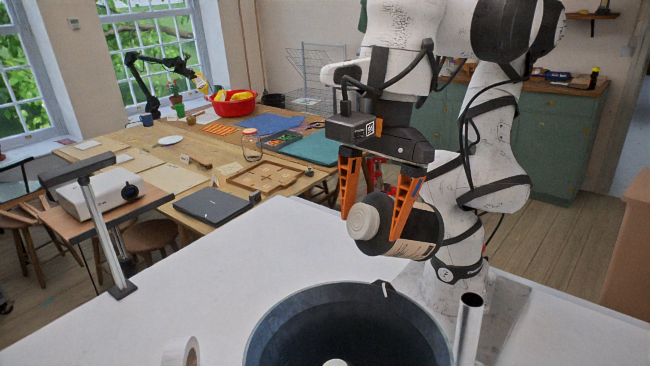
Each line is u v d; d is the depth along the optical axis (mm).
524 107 2959
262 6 4820
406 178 488
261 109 3297
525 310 989
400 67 435
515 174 790
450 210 889
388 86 433
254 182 2064
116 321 1031
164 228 2252
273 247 1284
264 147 2488
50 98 3747
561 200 3078
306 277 1144
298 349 763
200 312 1043
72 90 3542
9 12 3426
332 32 4316
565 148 2893
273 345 707
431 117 3479
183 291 1119
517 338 915
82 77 3577
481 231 900
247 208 1815
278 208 1506
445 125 3417
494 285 1052
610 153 3082
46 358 937
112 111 3850
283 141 2539
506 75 838
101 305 1087
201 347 941
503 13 434
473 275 931
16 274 2702
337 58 4404
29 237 2448
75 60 3502
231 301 1073
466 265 917
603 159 3122
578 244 2663
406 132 462
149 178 2176
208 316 1029
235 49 4755
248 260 1230
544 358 864
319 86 4723
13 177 3356
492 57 473
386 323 754
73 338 987
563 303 1003
